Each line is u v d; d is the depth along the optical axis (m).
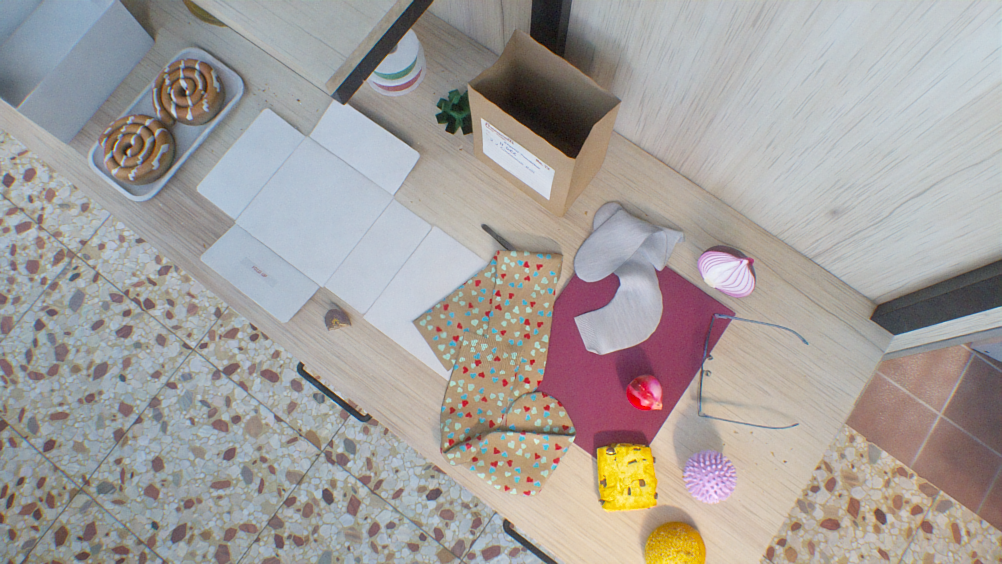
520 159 0.847
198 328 1.822
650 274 0.911
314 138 0.969
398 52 0.935
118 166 0.922
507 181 0.955
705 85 0.752
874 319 0.898
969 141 0.580
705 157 0.879
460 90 0.987
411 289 0.919
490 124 0.819
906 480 1.722
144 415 1.770
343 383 0.893
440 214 0.944
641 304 0.908
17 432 1.761
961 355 1.793
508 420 0.877
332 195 0.950
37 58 1.003
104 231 1.886
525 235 0.937
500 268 0.917
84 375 1.795
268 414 1.770
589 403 0.881
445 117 0.963
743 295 0.897
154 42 1.007
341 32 0.482
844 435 1.749
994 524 1.695
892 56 0.558
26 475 1.736
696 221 0.940
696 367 0.891
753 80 0.694
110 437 1.758
